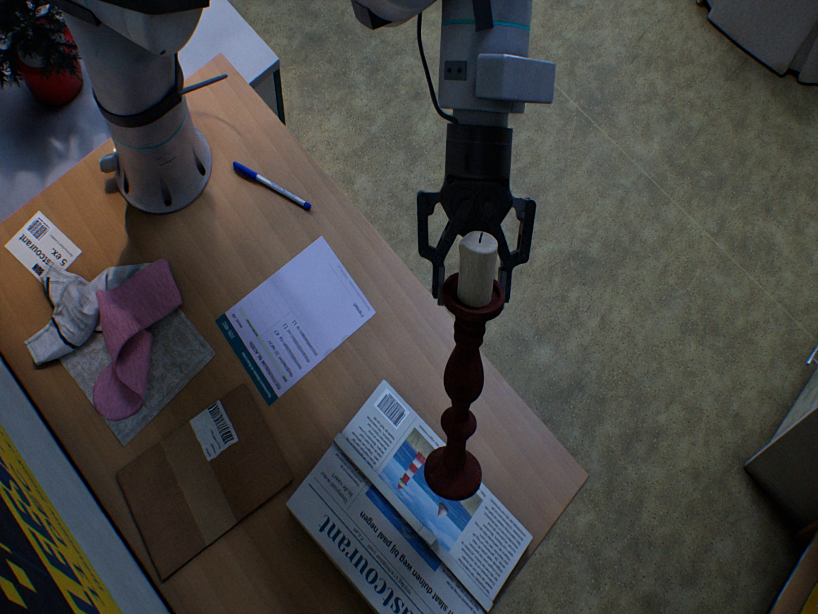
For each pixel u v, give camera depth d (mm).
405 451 1091
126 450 1086
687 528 1908
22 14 1423
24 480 563
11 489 487
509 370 2025
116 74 1015
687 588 1852
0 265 1176
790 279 2215
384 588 1018
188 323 1167
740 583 1868
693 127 2396
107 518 1059
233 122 1315
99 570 640
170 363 1140
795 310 2177
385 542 1040
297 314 1190
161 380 1129
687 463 1973
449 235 837
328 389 1149
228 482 1078
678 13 2576
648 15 2560
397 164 2240
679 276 2184
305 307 1195
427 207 836
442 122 2313
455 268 2127
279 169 1288
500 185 835
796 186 2345
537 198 2241
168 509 1057
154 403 1115
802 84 2506
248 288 1199
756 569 1885
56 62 1497
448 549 1045
